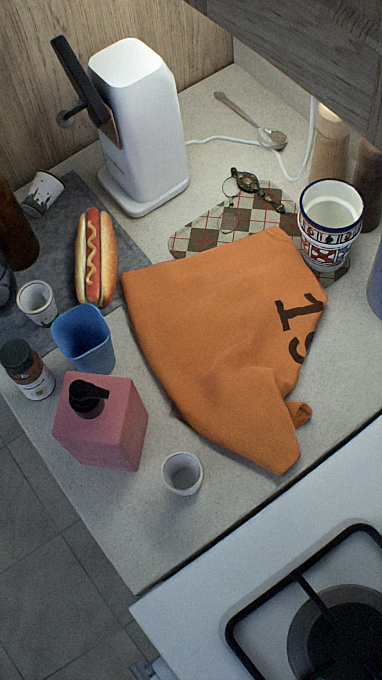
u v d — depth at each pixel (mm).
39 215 928
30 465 1737
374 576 689
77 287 841
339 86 363
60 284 892
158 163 864
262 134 974
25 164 956
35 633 1537
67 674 1485
